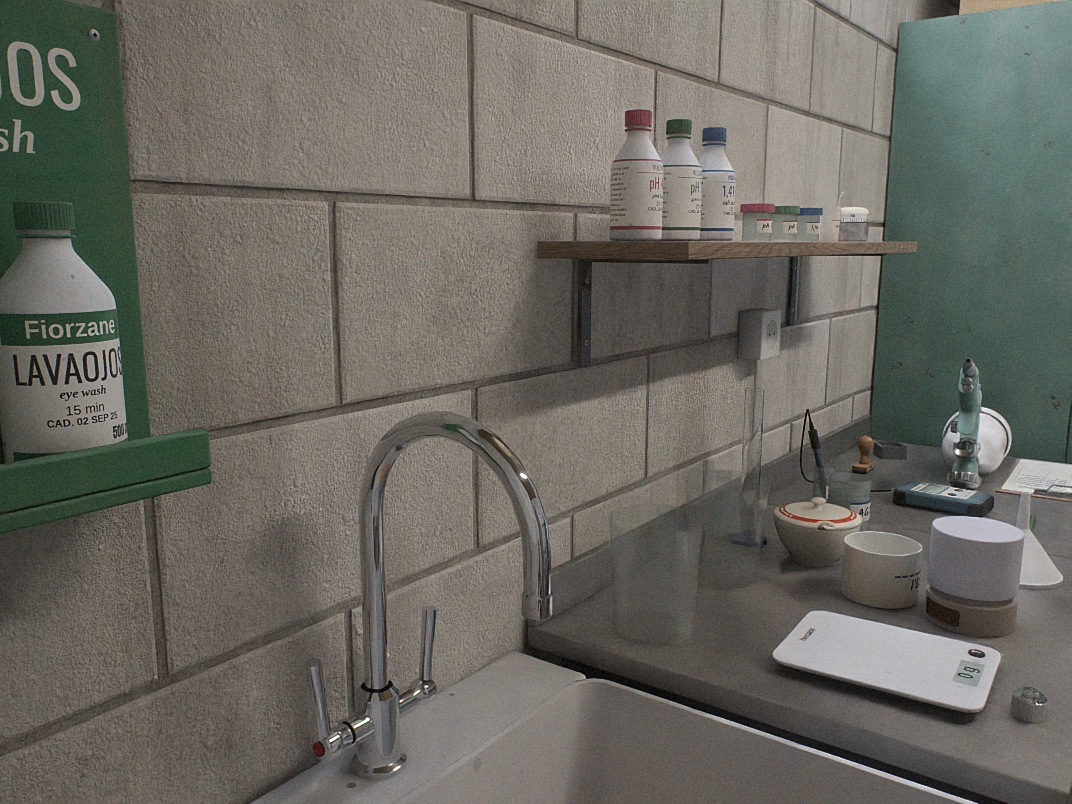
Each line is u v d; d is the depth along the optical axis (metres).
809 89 1.715
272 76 0.762
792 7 1.608
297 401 0.821
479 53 0.964
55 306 0.557
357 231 0.855
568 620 1.163
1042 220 1.985
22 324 0.553
